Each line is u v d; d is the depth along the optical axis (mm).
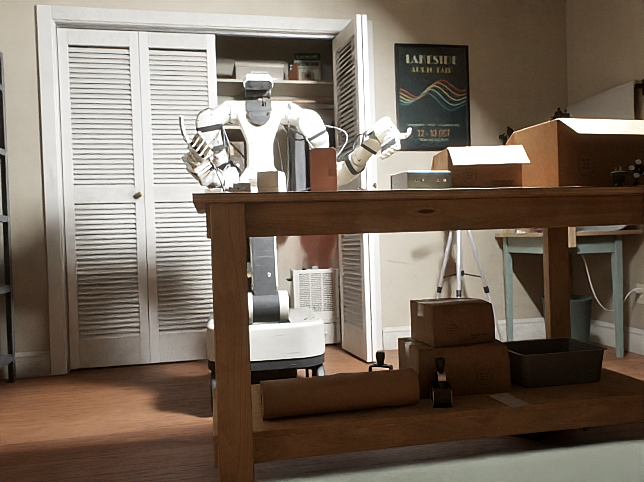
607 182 1747
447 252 3398
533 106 3863
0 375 3207
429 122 3709
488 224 1618
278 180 1466
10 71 3226
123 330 3399
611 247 3242
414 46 3674
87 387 2961
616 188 1610
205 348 3488
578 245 3201
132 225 3410
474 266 3783
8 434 2274
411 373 1663
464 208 1604
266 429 1507
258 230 1491
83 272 3355
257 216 1490
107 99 3390
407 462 1859
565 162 1704
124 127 3393
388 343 3651
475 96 3780
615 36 3449
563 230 2204
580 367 1844
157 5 3380
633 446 384
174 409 2523
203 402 2615
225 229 1437
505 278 3738
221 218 1434
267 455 1498
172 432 2223
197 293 3479
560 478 338
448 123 3734
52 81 3253
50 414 2518
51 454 2040
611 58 3487
